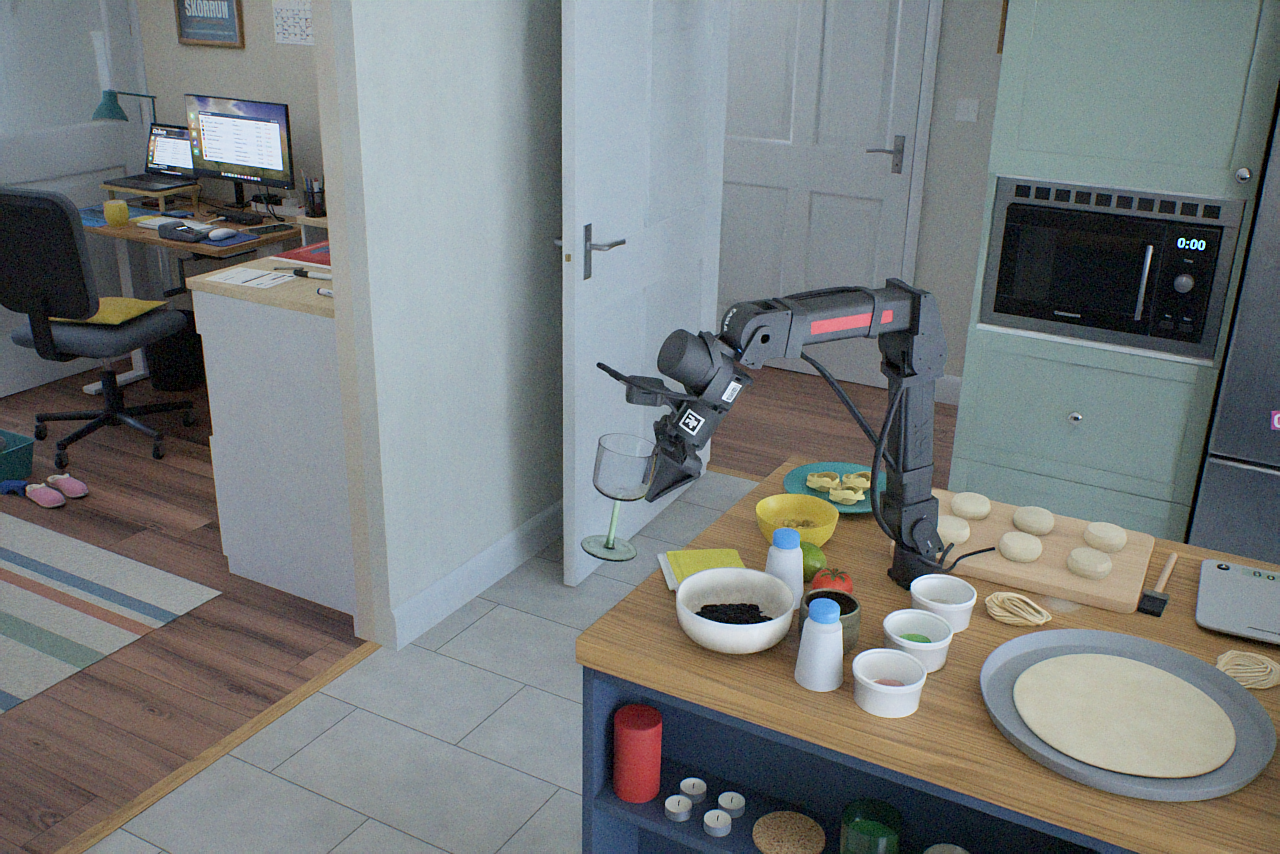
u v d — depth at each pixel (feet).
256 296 10.606
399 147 9.533
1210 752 4.655
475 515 11.500
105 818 8.650
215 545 12.560
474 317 10.851
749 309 5.058
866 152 16.215
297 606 11.452
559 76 11.254
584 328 11.028
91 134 16.705
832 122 16.525
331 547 11.162
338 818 8.714
